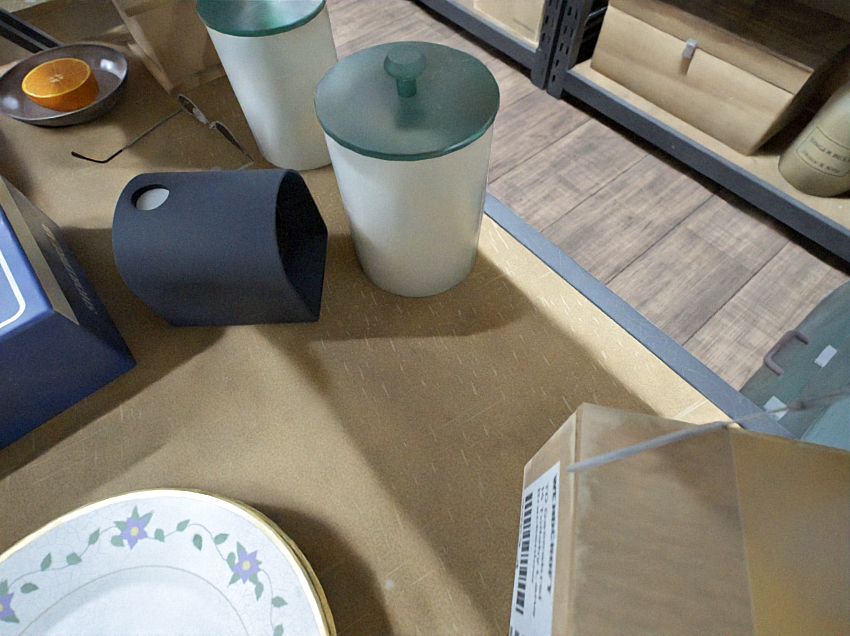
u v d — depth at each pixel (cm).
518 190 126.8
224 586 25.1
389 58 24.8
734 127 116.1
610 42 129.3
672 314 105.6
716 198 124.3
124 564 25.7
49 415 32.2
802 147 107.1
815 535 16.0
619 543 16.0
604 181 128.2
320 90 27.2
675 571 15.5
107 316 36.0
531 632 20.8
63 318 28.0
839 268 111.7
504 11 149.4
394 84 27.4
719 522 16.2
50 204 43.8
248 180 30.8
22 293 27.7
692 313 105.6
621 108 130.9
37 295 27.6
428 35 168.2
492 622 26.3
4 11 59.8
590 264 113.2
